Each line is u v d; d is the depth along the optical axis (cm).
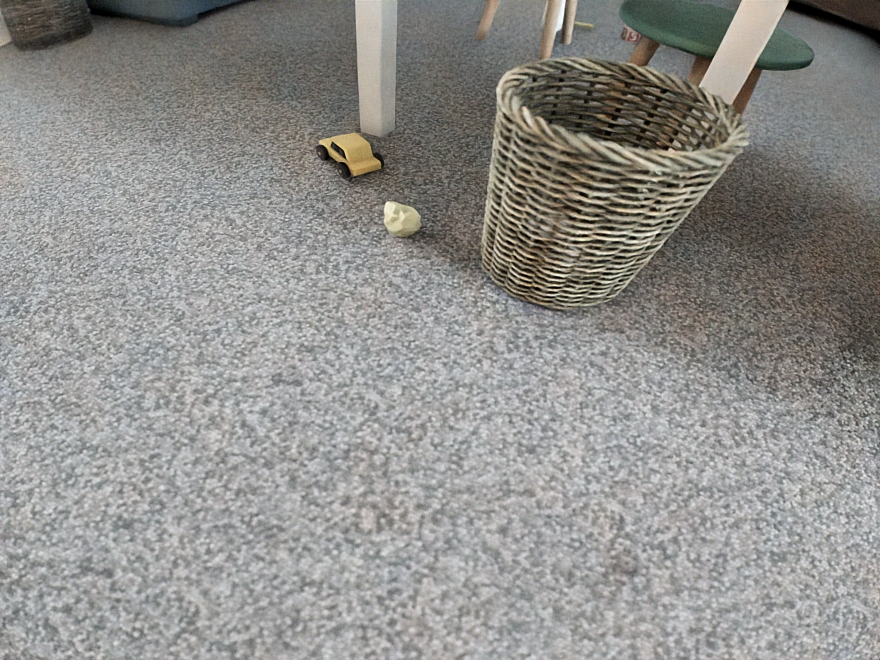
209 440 49.2
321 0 138.6
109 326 57.4
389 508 46.0
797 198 84.5
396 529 44.8
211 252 66.3
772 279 69.8
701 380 57.6
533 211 49.9
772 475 50.1
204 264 64.8
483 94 100.9
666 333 61.9
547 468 49.5
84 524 42.7
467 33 124.7
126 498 44.7
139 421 49.9
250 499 45.7
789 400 56.4
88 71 102.4
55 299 59.5
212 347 56.4
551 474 49.1
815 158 95.3
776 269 71.4
